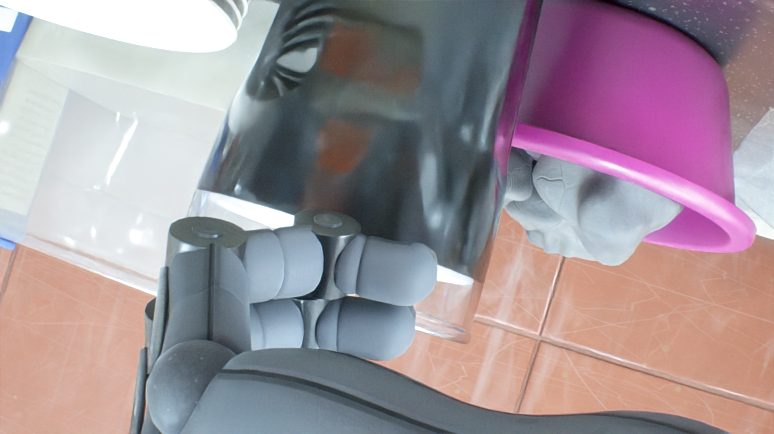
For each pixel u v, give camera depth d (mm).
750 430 688
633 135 371
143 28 500
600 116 372
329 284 178
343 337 185
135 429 151
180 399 126
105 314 791
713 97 398
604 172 364
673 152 375
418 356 742
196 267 156
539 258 736
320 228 177
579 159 359
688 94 387
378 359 188
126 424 774
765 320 698
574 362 720
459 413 116
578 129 370
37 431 788
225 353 132
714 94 399
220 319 139
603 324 720
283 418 118
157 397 128
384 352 186
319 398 118
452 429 113
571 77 379
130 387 778
